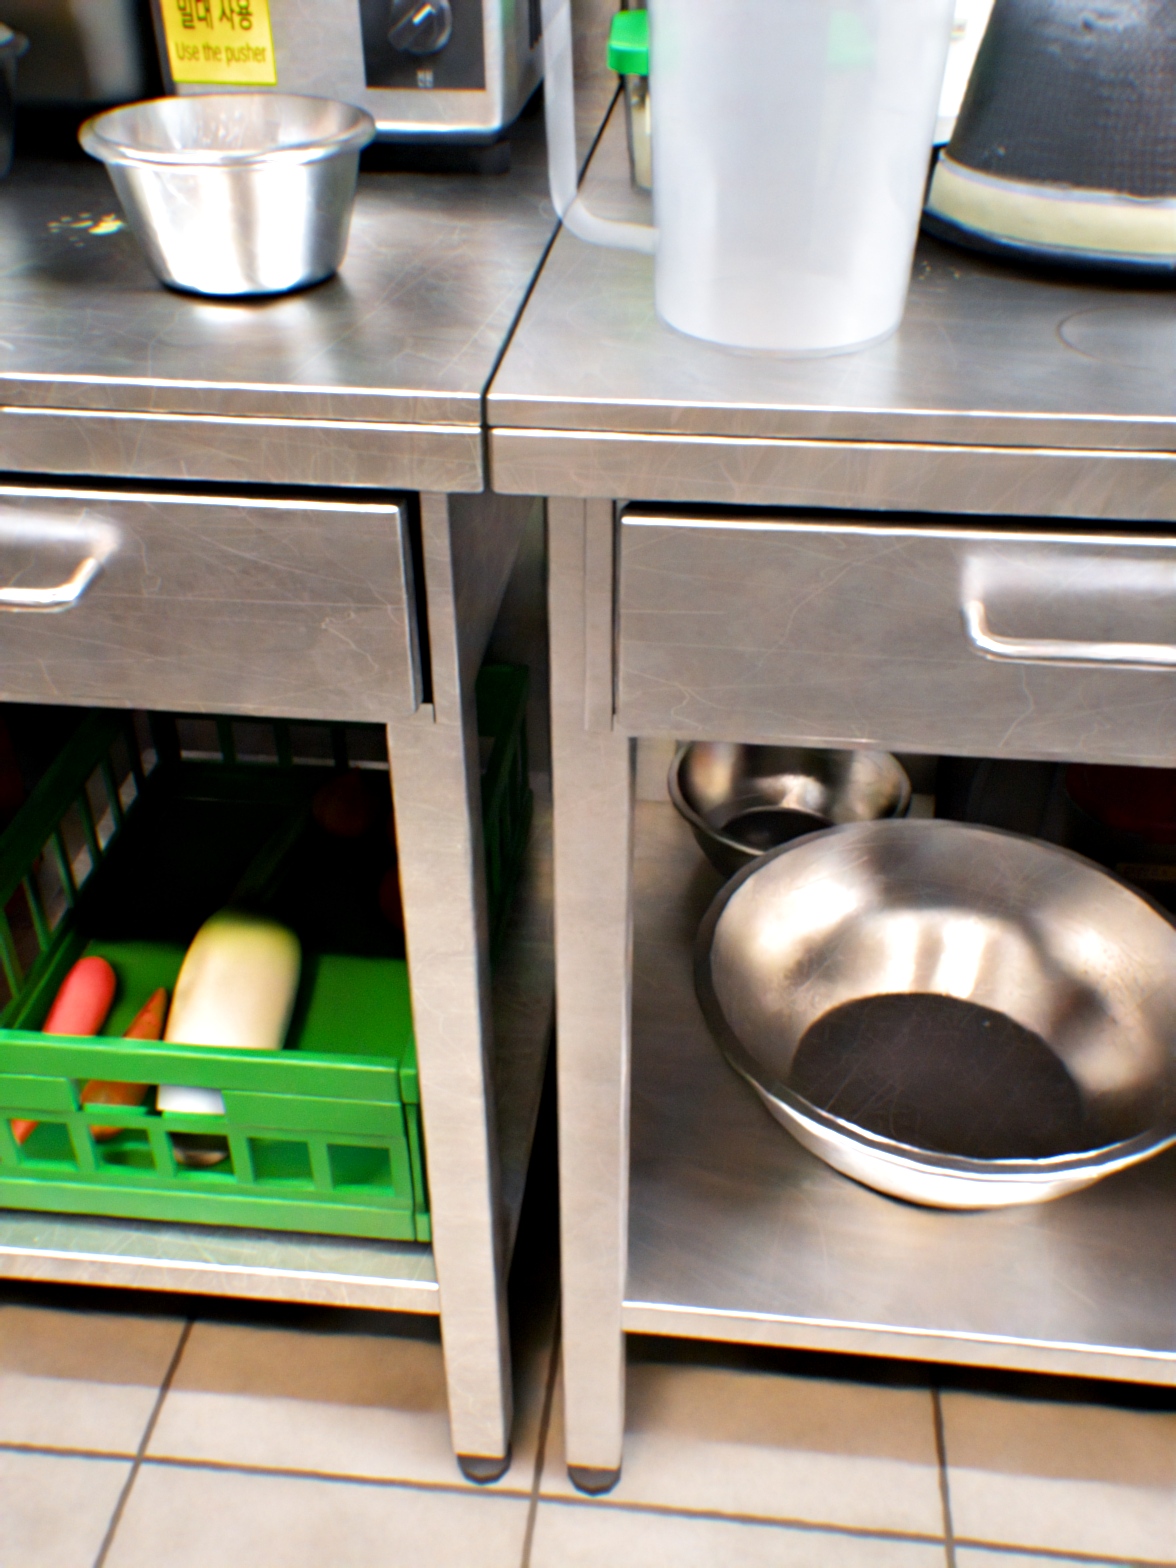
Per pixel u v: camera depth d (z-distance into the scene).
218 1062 0.955
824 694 0.684
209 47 0.874
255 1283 1.032
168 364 0.651
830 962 1.229
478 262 0.772
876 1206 1.068
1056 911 1.202
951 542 0.635
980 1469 1.144
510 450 0.635
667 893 1.352
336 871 1.366
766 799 1.448
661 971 1.268
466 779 0.769
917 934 1.244
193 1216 1.046
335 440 0.641
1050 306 0.711
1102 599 0.643
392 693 0.708
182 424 0.644
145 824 1.396
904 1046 1.192
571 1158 0.919
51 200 0.867
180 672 0.714
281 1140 1.108
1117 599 0.642
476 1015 0.860
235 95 0.765
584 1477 1.126
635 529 0.647
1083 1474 1.141
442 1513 1.116
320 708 0.718
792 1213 1.063
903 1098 1.147
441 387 0.629
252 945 1.159
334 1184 1.022
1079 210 0.747
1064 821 1.439
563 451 0.633
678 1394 1.193
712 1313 0.999
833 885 1.225
